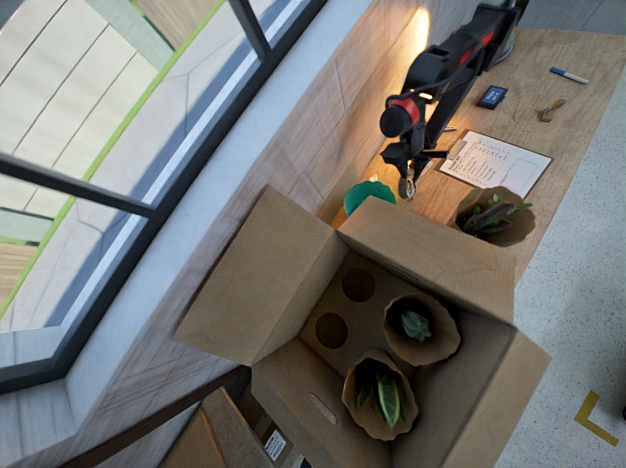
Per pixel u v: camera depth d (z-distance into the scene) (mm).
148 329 337
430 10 560
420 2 493
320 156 497
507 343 278
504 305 301
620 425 839
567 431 903
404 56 580
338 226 779
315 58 364
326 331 677
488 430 288
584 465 845
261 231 377
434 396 370
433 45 329
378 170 786
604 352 934
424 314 523
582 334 985
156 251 368
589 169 1168
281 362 474
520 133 635
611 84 572
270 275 393
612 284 992
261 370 412
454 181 670
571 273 1072
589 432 873
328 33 374
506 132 652
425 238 406
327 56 353
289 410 357
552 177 569
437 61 310
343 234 421
